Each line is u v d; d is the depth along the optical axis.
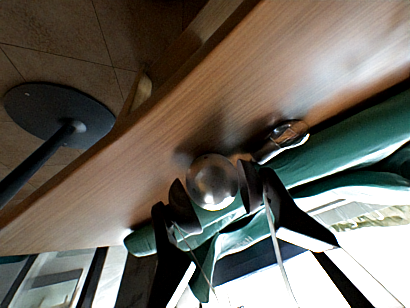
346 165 0.108
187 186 0.085
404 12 0.072
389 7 0.068
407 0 0.069
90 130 0.762
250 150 0.118
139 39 0.586
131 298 1.303
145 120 0.070
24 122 0.677
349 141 0.103
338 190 0.227
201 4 0.571
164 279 0.051
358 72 0.090
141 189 0.112
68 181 0.085
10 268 1.135
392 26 0.075
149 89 0.448
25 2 0.477
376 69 0.093
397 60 0.093
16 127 0.703
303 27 0.062
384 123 0.100
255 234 0.266
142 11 0.541
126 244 0.151
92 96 0.682
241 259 0.564
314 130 0.124
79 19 0.521
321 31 0.066
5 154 0.778
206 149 0.100
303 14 0.059
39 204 0.092
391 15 0.071
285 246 0.543
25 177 0.474
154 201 0.133
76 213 0.109
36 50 0.548
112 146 0.076
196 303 1.525
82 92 0.662
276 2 0.054
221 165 0.079
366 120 0.104
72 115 0.691
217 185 0.074
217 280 0.592
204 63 0.060
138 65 0.641
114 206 0.118
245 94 0.076
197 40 0.503
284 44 0.064
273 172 0.084
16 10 0.483
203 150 0.100
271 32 0.060
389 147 0.104
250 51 0.062
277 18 0.057
